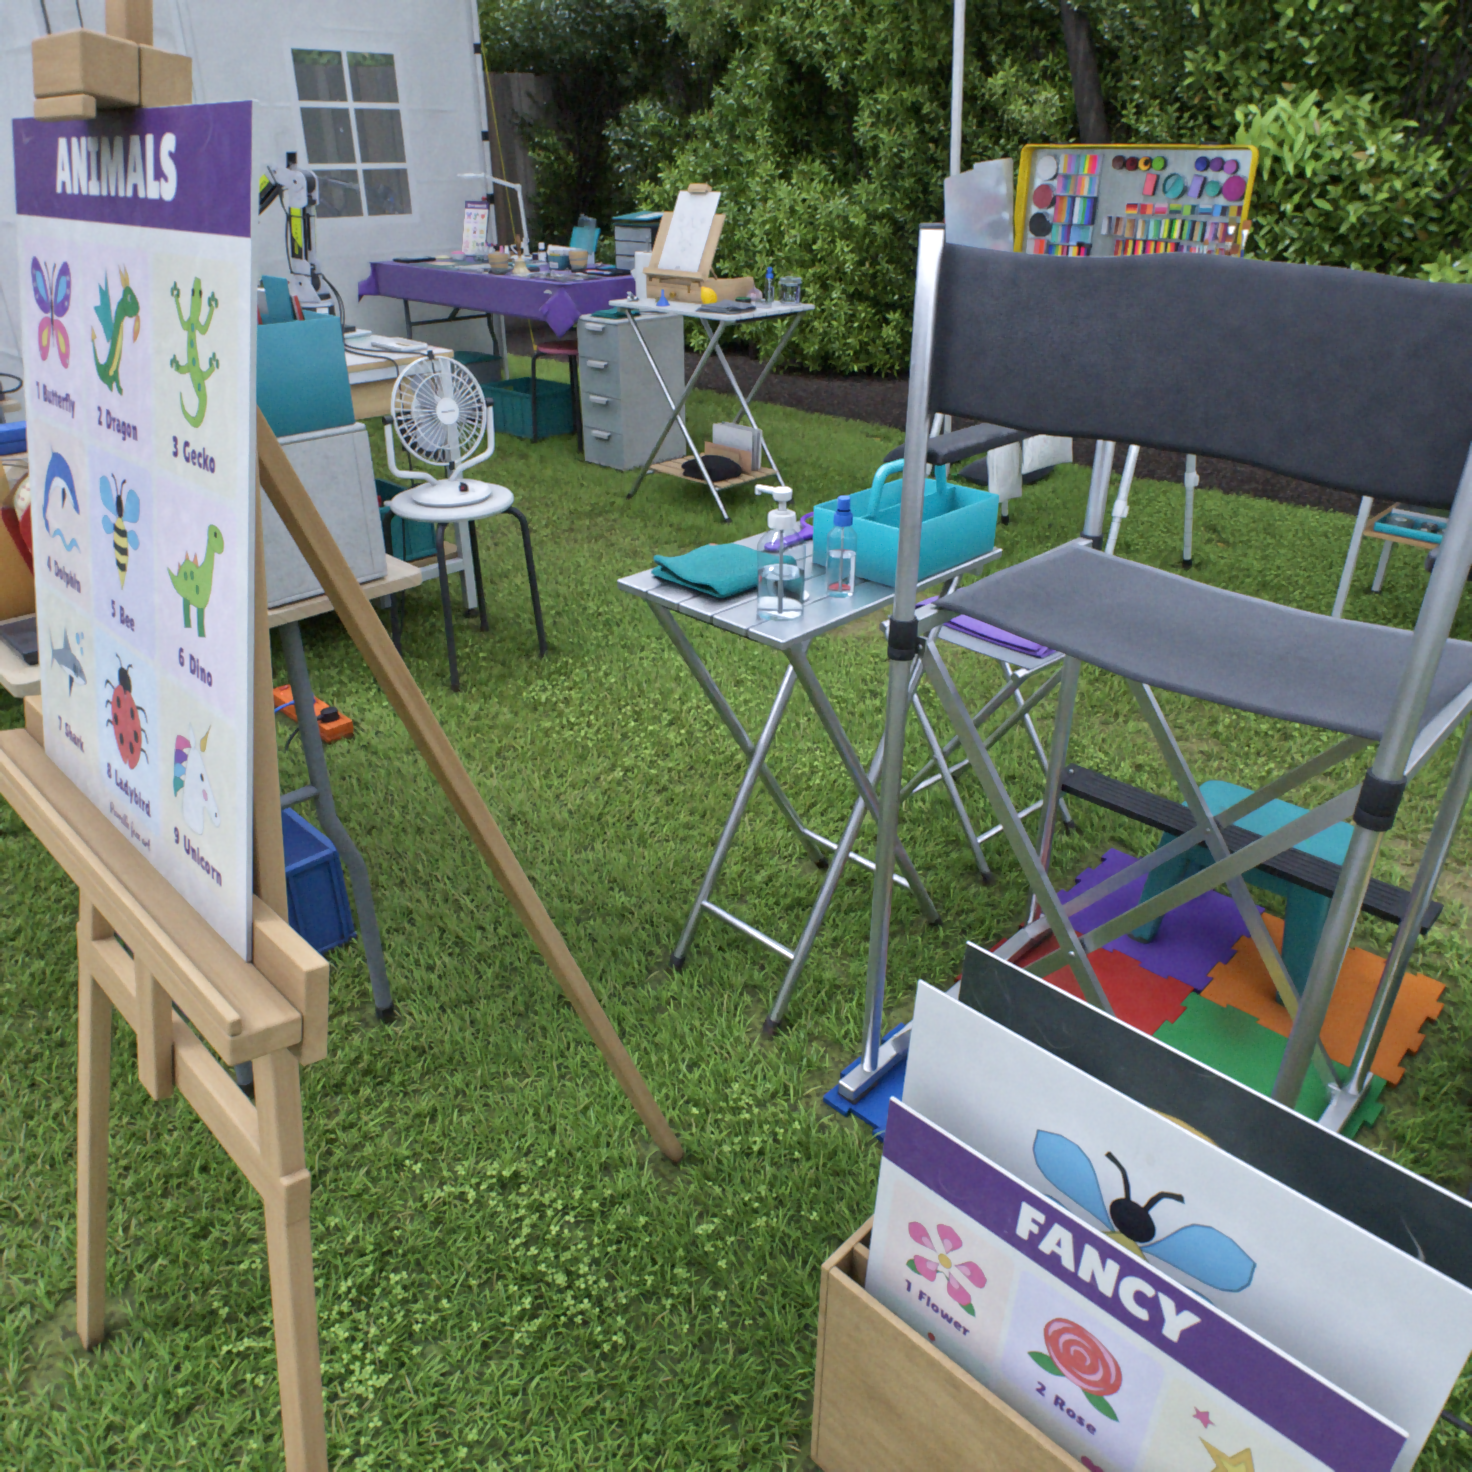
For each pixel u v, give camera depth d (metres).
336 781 2.430
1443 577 0.883
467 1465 1.154
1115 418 1.059
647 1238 1.396
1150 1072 0.860
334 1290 1.348
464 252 5.581
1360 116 4.391
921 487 1.223
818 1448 1.131
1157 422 1.032
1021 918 2.014
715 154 6.826
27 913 2.010
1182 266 0.968
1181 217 3.248
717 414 5.718
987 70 5.922
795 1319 1.316
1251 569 3.625
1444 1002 1.812
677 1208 1.450
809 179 6.824
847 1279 0.994
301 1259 0.807
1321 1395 0.710
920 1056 0.935
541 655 3.024
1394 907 1.497
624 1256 1.389
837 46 5.896
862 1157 1.537
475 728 2.657
